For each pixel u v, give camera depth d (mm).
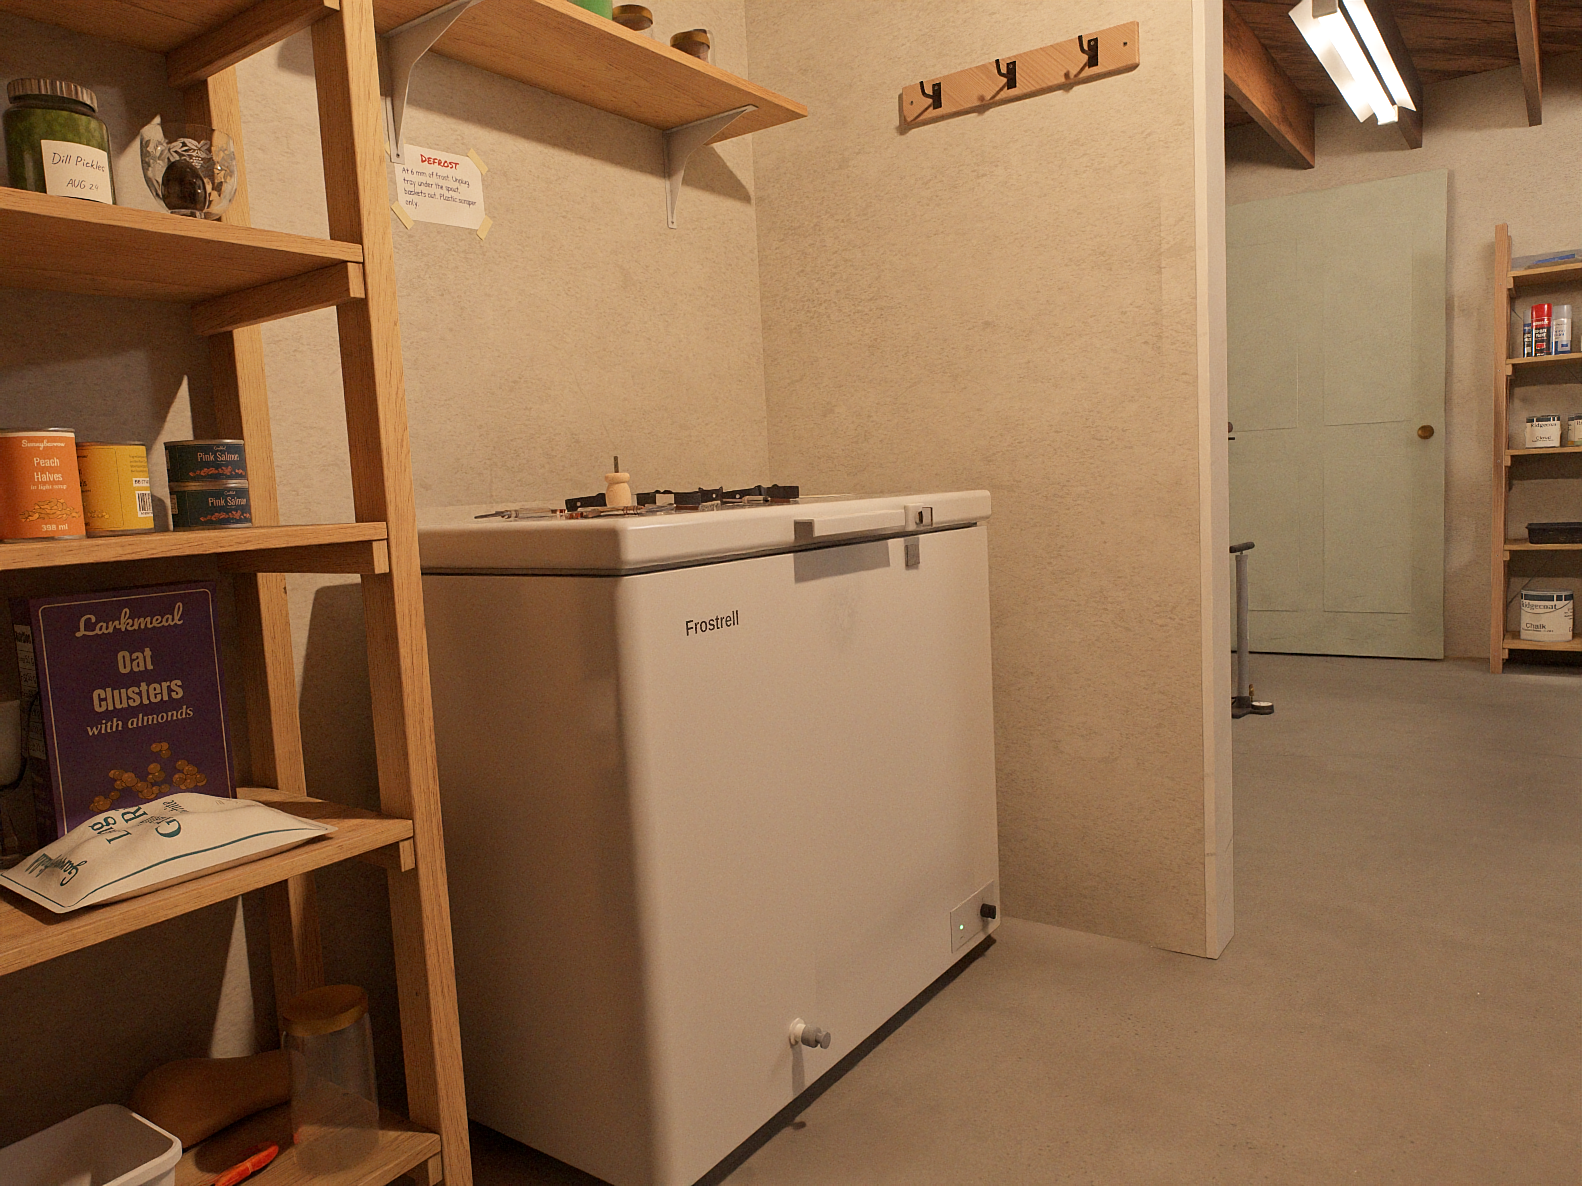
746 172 2302
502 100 1778
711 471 2223
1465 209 4426
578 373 1922
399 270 1627
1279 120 4155
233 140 1350
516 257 1806
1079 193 1925
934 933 1812
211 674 1286
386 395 1206
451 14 1516
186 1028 1392
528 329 1829
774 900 1444
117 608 1206
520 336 1815
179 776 1261
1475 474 4506
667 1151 1284
